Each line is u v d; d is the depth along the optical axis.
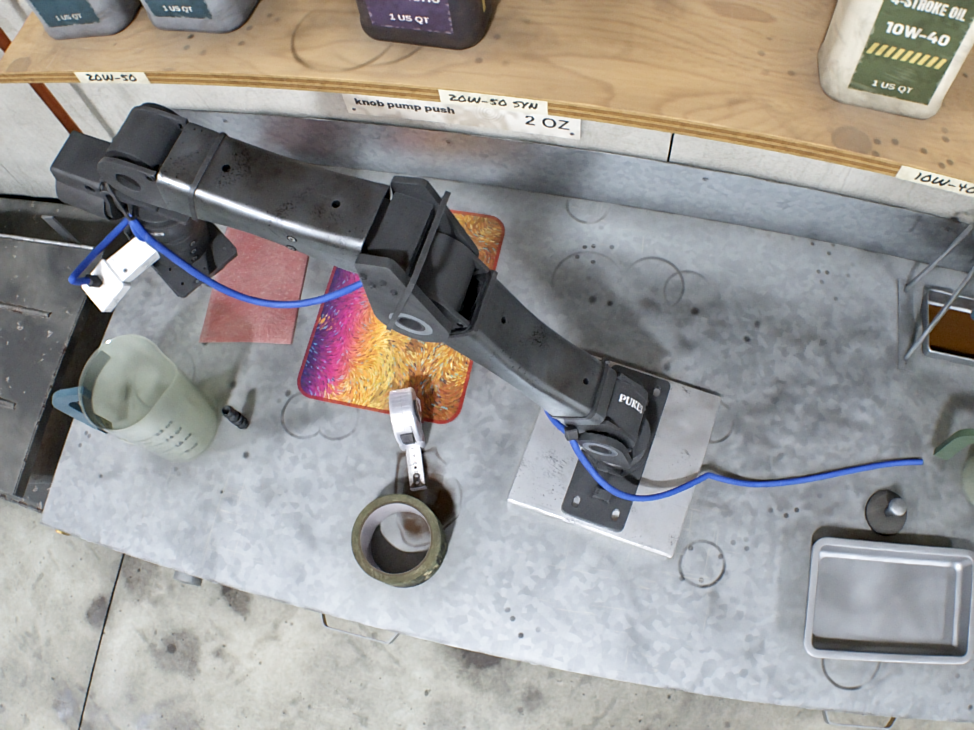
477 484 0.902
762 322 0.942
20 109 1.097
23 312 1.047
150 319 1.026
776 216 0.954
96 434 0.970
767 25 0.573
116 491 0.938
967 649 0.742
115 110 1.060
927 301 0.902
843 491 0.855
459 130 0.957
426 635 0.843
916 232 0.896
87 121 1.102
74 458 0.960
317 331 0.992
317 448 0.936
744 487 0.870
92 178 0.601
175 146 0.544
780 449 0.882
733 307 0.953
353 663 1.688
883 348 0.914
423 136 0.976
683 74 0.559
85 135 0.611
